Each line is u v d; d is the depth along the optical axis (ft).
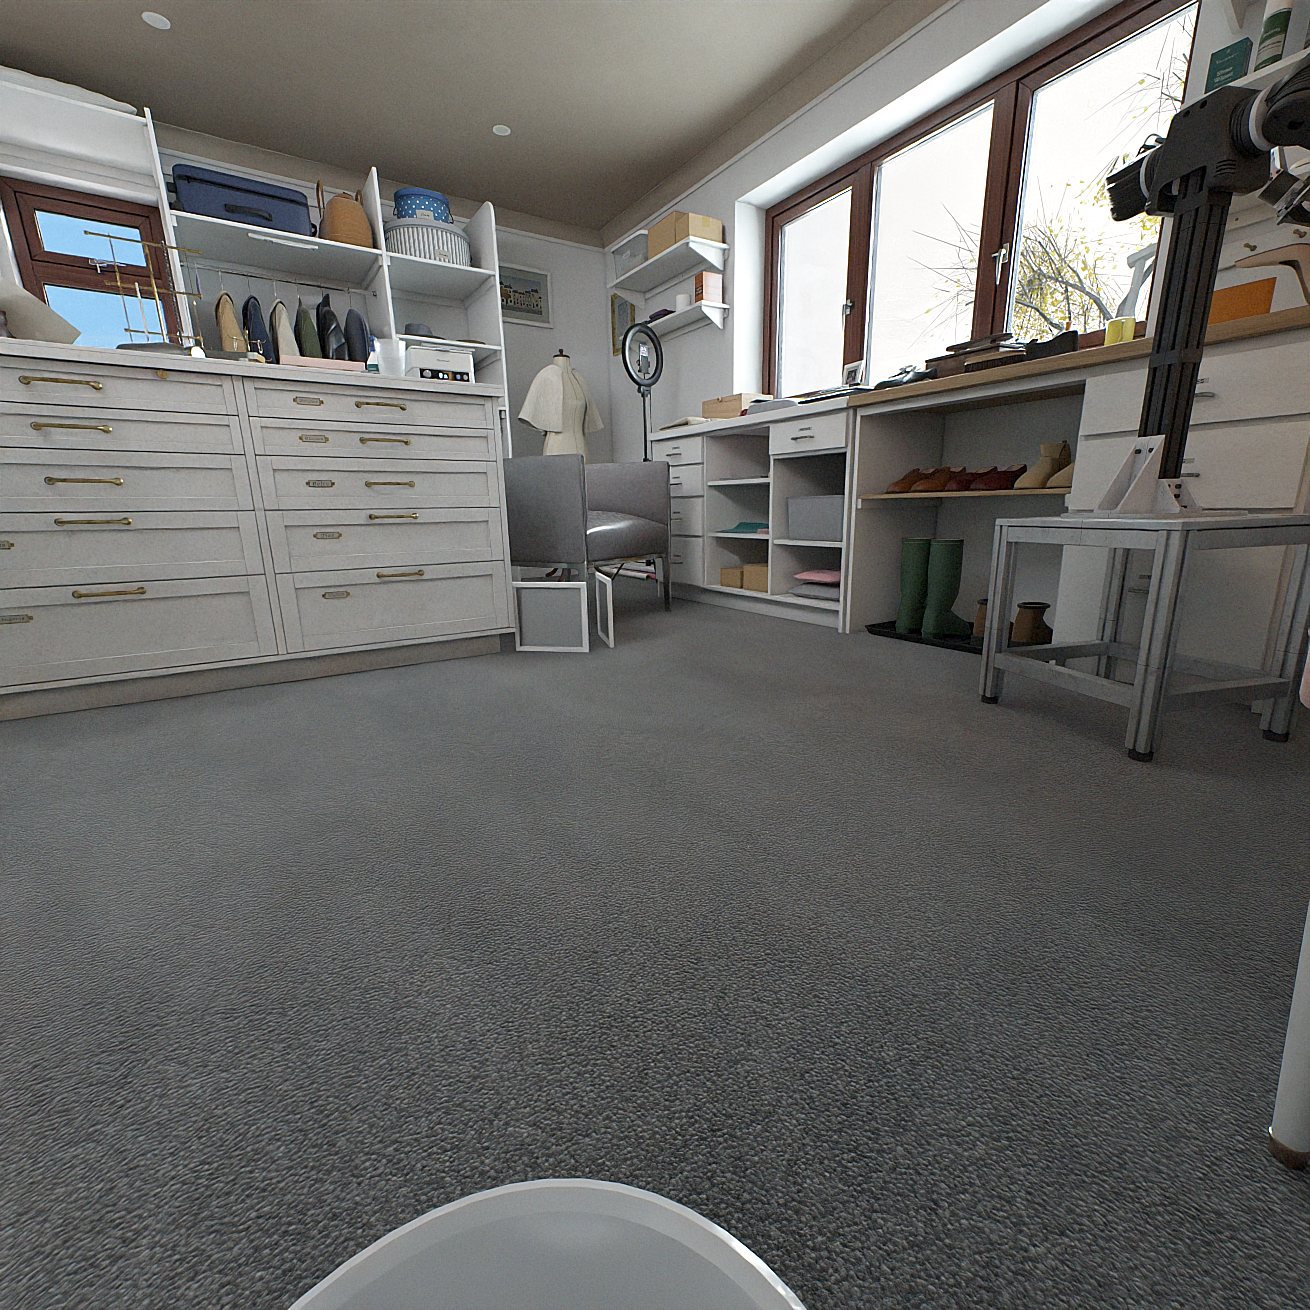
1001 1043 2.145
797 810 3.748
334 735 5.143
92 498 5.601
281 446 6.255
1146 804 3.767
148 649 6.001
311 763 4.588
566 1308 0.855
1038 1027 2.208
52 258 11.227
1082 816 3.635
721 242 12.066
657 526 10.118
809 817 3.663
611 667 7.111
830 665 7.022
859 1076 2.028
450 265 12.222
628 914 2.830
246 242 11.102
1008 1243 1.587
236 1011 2.348
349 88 10.123
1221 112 4.072
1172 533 4.027
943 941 2.630
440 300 13.933
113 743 5.077
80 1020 2.336
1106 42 7.636
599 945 2.637
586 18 8.742
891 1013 2.270
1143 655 4.257
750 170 11.433
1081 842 3.365
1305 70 3.743
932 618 8.041
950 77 8.612
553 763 4.494
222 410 5.955
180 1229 1.660
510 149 11.808
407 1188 1.732
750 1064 2.075
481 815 3.761
